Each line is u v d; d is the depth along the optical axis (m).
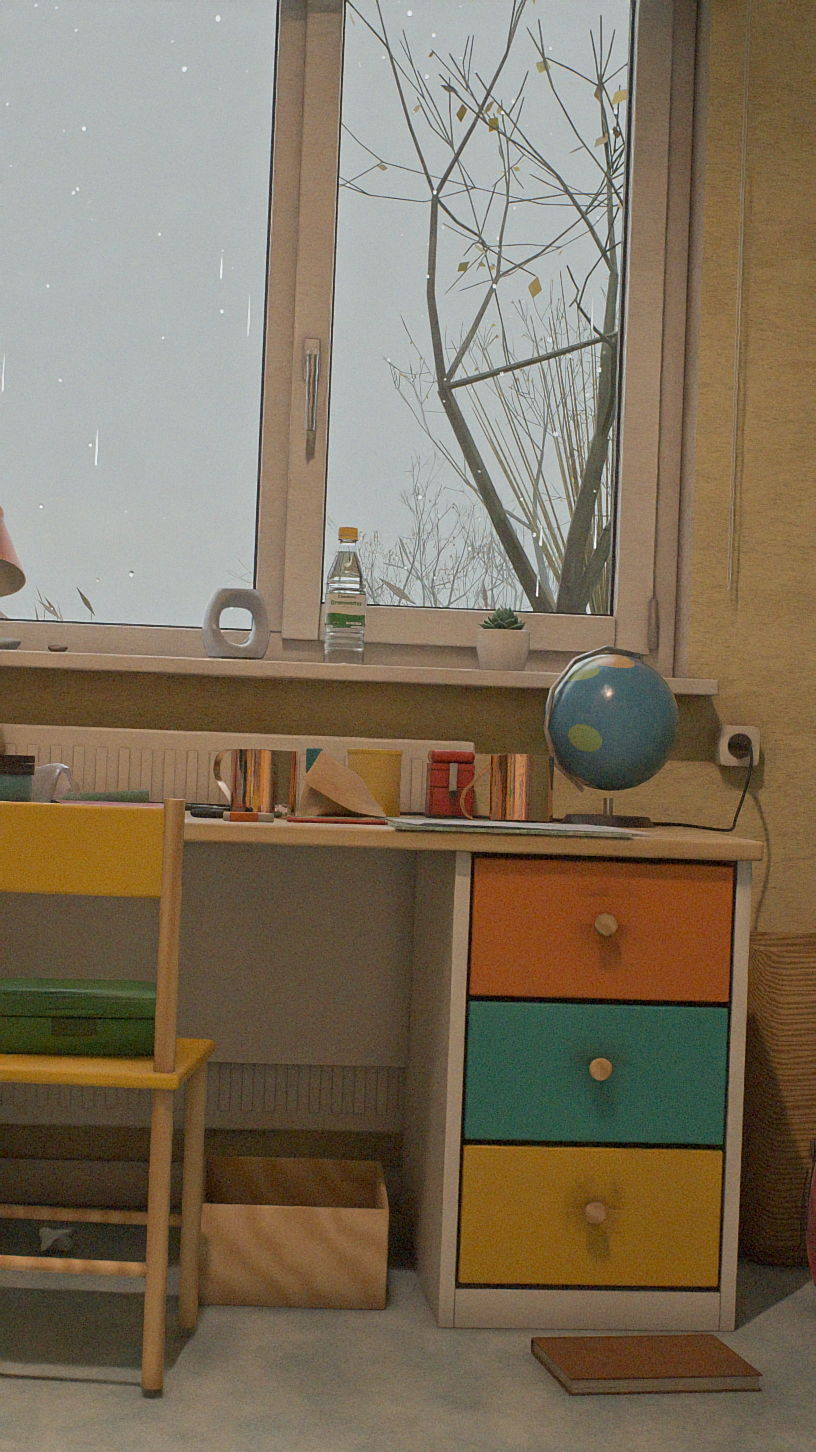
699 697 3.505
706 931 2.789
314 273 3.533
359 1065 3.281
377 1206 3.068
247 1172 3.160
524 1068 2.766
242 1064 3.320
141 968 3.252
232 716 3.437
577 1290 2.775
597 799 3.489
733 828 3.332
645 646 3.577
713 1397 2.499
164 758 3.311
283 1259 2.830
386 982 3.285
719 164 3.516
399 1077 3.341
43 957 3.239
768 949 3.156
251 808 2.945
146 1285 2.414
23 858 2.427
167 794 3.310
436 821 2.928
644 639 3.577
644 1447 2.308
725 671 3.510
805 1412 2.453
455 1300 2.759
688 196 3.613
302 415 3.530
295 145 3.554
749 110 3.521
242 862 3.267
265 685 3.443
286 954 3.272
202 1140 2.677
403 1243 3.224
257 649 3.386
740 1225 3.220
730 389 3.514
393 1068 3.340
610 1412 2.427
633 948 2.780
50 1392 2.420
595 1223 2.747
